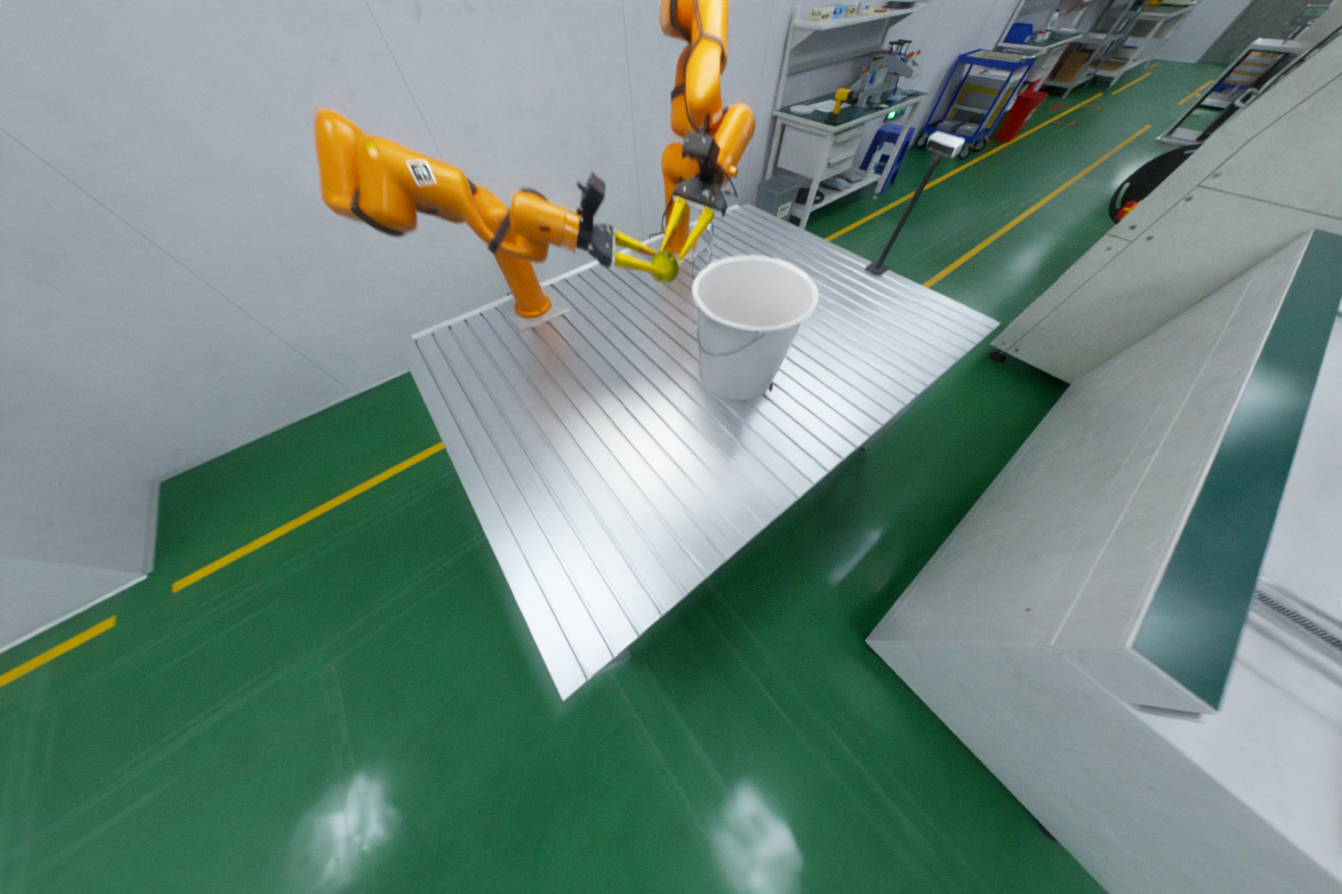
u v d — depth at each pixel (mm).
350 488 1654
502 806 1035
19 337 1192
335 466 1726
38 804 1060
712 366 799
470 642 1279
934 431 1765
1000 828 988
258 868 976
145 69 1024
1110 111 4608
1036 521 945
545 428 836
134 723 1166
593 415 855
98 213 1130
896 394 872
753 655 1237
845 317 1048
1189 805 544
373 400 1971
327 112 582
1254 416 701
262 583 1415
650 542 674
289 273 1503
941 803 1018
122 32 971
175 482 1694
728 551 660
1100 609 567
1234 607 509
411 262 1752
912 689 1082
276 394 1768
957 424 1787
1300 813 468
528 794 1048
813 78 2539
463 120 1524
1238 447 661
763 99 2395
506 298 1148
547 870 962
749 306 867
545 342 1027
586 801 1037
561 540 679
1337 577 632
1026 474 1265
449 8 1297
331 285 1617
